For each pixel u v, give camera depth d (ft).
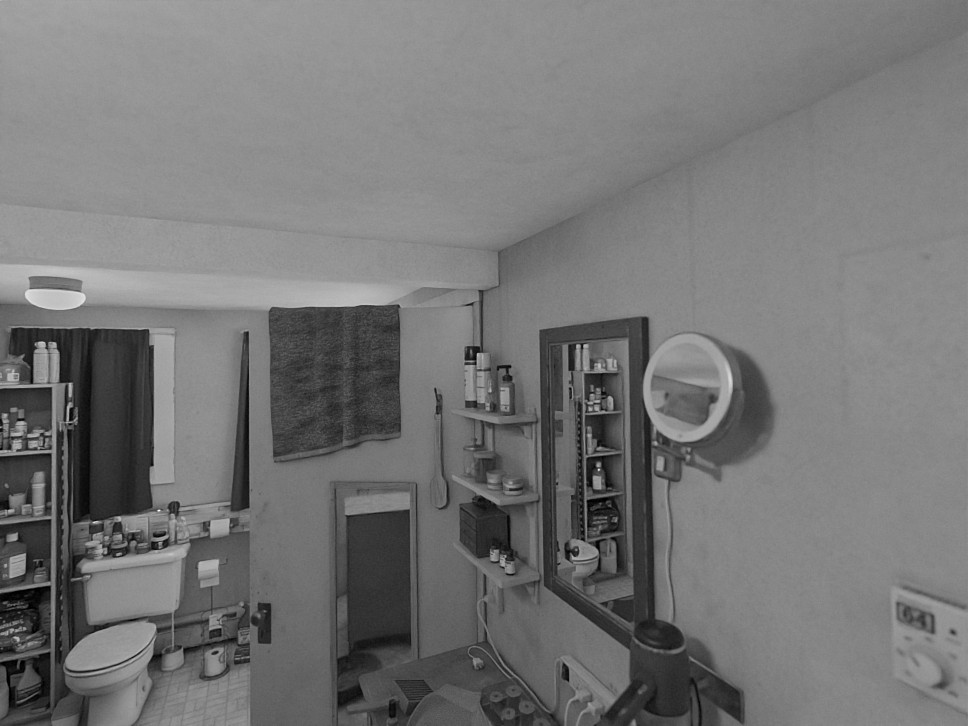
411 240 5.018
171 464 10.341
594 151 2.963
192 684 9.212
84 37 1.880
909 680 2.020
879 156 2.186
